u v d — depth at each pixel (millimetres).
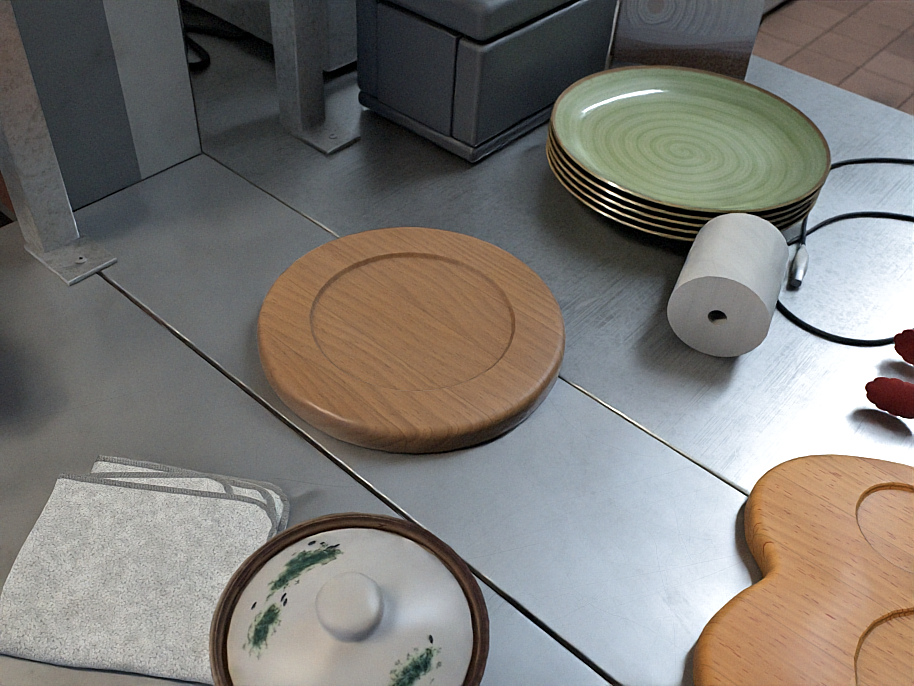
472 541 499
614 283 671
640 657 454
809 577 471
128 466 518
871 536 496
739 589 486
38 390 562
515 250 693
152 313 620
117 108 684
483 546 497
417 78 760
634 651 456
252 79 867
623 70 808
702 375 605
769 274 593
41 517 483
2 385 563
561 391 587
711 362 614
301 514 506
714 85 807
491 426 542
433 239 665
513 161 786
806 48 3124
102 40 646
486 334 597
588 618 468
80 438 536
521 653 452
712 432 568
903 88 2940
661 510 521
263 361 571
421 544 406
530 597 476
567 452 549
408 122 797
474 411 543
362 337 589
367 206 725
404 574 380
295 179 747
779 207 682
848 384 606
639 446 556
